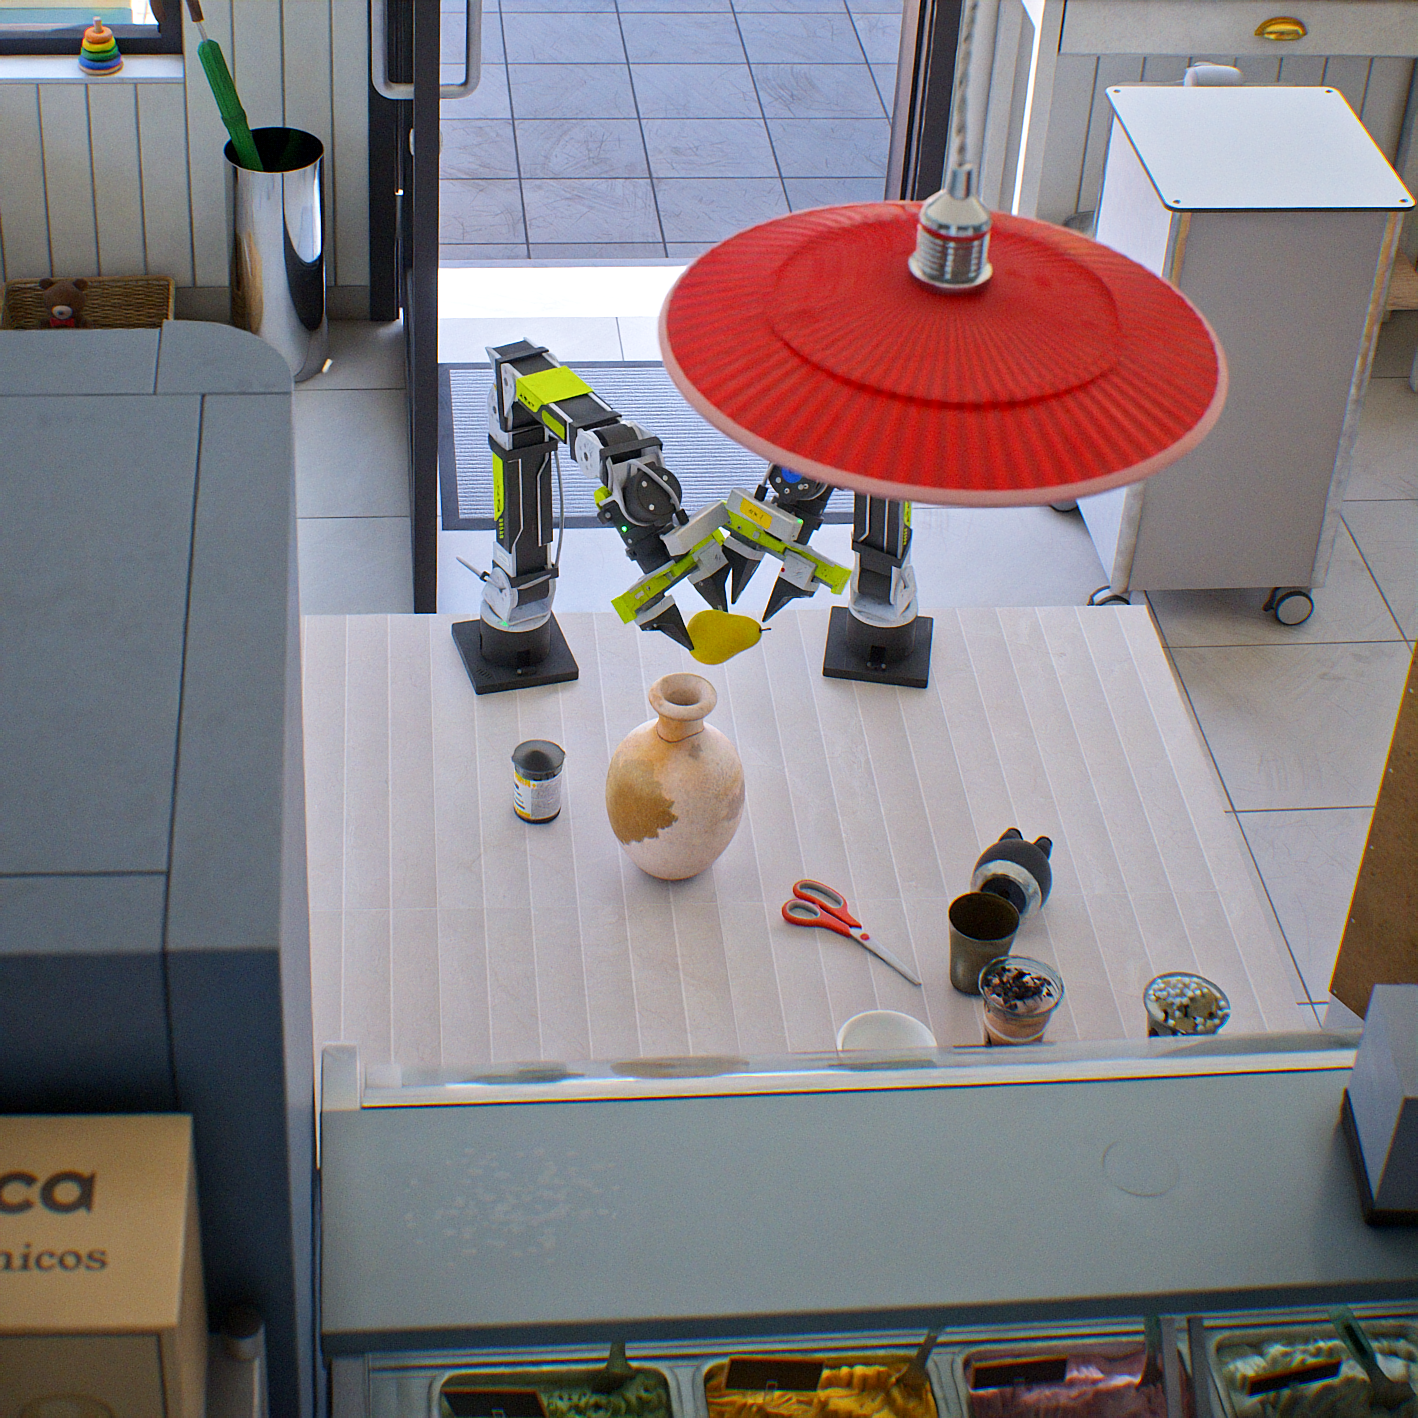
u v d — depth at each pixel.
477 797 3.479
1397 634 5.053
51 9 5.567
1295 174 4.665
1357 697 4.890
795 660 3.742
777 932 3.293
